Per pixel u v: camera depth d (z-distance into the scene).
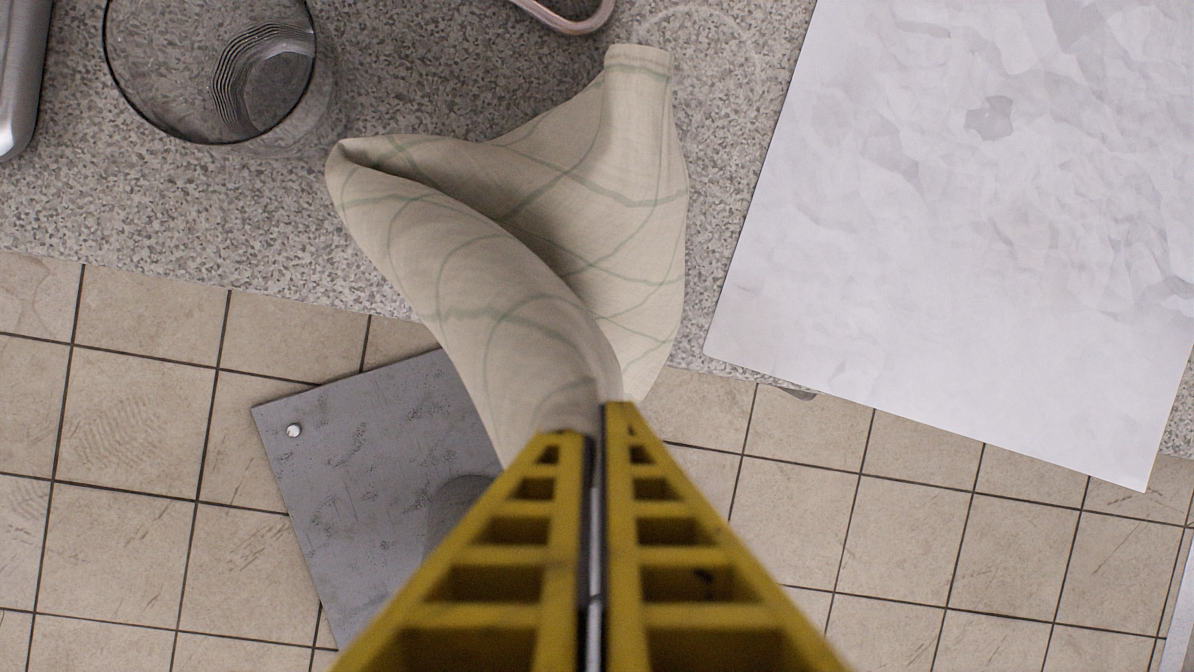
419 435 1.346
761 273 0.471
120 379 1.294
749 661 0.073
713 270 0.469
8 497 1.292
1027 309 0.492
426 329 1.343
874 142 0.471
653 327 0.392
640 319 0.379
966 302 0.487
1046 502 1.507
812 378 0.481
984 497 1.491
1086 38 0.479
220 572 1.342
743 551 0.084
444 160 0.293
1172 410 0.512
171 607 1.339
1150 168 0.492
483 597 0.083
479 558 0.083
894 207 0.476
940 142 0.475
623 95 0.278
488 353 0.169
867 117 0.469
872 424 1.451
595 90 0.313
